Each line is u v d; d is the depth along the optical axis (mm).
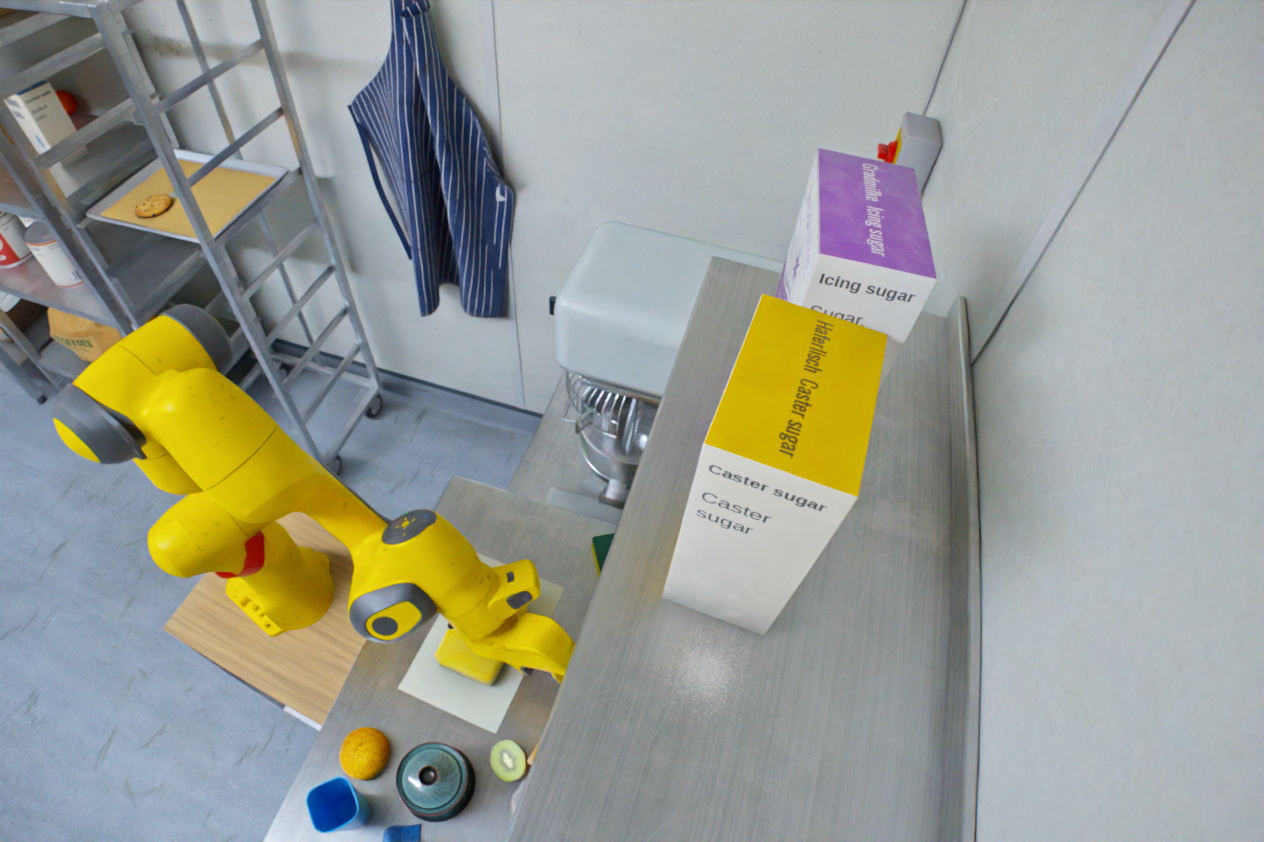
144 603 1874
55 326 2039
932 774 429
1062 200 499
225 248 2099
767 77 1207
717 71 1227
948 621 504
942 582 526
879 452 608
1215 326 291
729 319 707
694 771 427
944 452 612
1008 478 496
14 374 2169
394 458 2285
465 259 1706
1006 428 524
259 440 670
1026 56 657
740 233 1499
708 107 1290
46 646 1754
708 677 469
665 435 606
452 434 2366
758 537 390
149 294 1809
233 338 2141
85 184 1506
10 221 1804
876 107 1184
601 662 473
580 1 1194
